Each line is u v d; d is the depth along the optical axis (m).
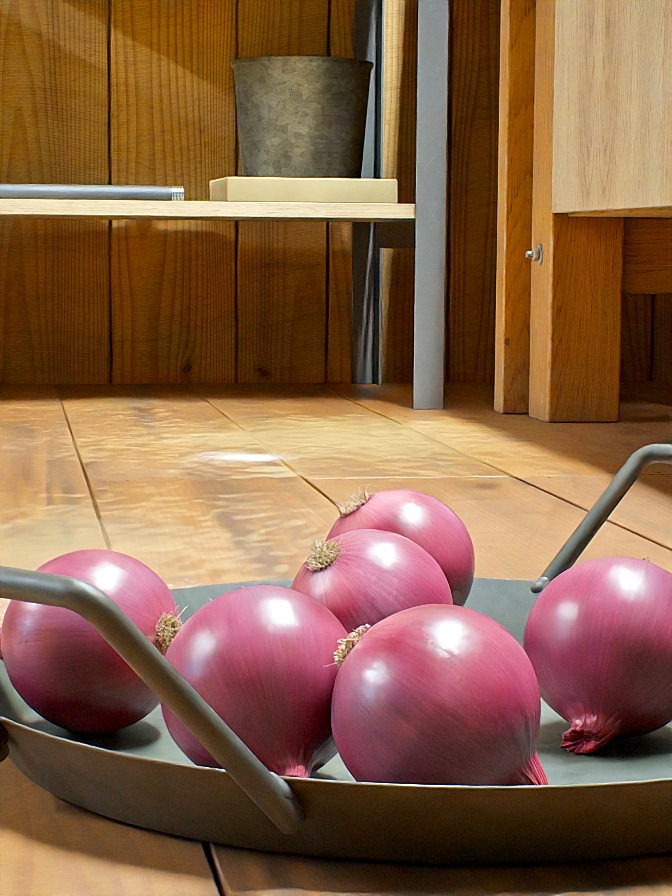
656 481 1.731
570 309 2.277
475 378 2.971
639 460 1.026
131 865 0.652
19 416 2.330
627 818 0.644
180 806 0.664
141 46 2.837
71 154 2.837
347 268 2.921
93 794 0.693
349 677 0.686
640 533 1.419
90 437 2.082
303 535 1.392
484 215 2.946
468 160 2.934
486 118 2.931
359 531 0.886
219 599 0.729
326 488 1.663
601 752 0.793
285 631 0.709
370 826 0.641
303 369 2.926
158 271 2.875
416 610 0.697
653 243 2.311
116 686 0.785
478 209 2.944
